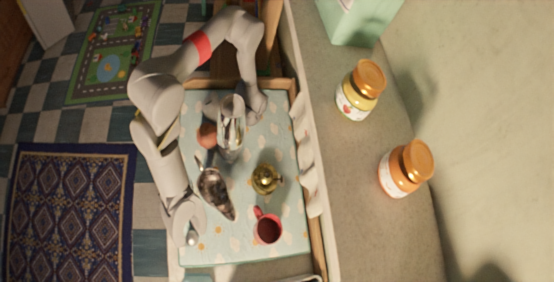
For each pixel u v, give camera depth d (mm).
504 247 186
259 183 743
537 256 138
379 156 324
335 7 359
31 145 1247
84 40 1774
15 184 1074
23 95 1355
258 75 1102
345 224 271
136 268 1243
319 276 646
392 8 329
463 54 256
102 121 1553
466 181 258
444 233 290
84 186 1322
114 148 1504
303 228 756
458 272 253
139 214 1391
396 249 272
